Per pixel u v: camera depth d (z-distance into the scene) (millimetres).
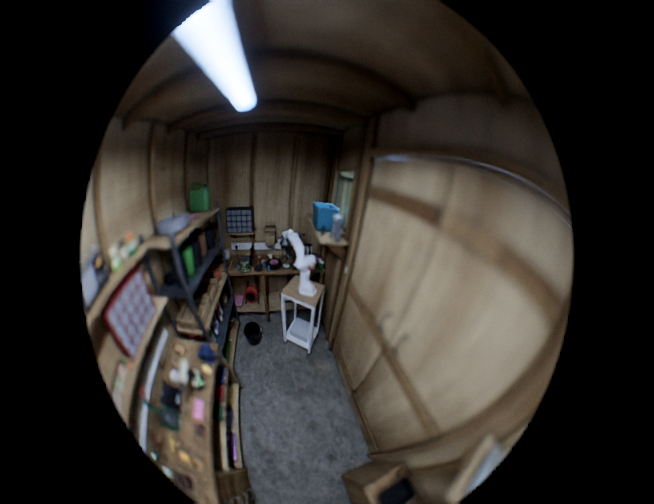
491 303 310
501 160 199
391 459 570
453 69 169
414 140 640
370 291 1169
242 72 240
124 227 272
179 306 949
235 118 965
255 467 561
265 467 599
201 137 1018
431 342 586
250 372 1504
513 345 169
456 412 318
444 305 541
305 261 1538
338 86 621
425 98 477
